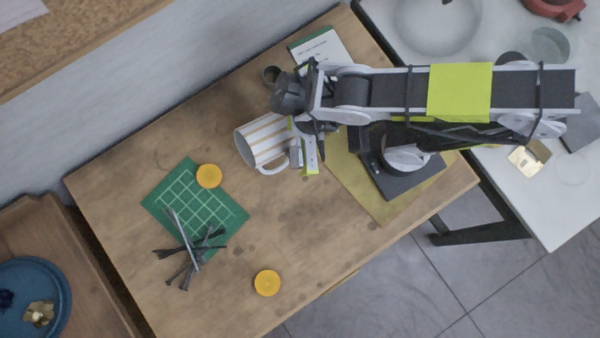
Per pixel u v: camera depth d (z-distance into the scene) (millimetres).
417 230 1857
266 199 949
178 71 885
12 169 831
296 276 921
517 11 1053
